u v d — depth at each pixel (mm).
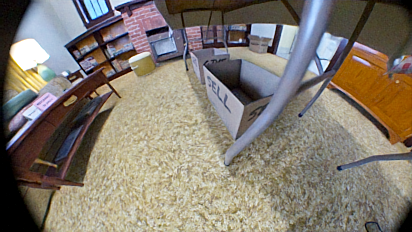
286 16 364
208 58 657
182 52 1539
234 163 361
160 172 330
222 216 217
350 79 484
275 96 103
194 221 200
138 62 943
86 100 552
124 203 197
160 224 176
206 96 709
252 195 267
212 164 364
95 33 690
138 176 297
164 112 598
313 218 143
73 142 225
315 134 405
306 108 439
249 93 643
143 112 613
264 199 247
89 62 875
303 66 60
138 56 911
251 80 570
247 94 672
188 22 804
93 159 297
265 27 1603
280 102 100
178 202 246
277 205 219
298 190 238
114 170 290
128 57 1471
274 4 374
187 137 459
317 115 510
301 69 63
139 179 288
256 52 1787
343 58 164
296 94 101
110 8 647
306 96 672
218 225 191
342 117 462
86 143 363
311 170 281
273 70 1074
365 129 323
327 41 1602
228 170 342
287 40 1817
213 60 686
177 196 267
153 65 1171
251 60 1344
